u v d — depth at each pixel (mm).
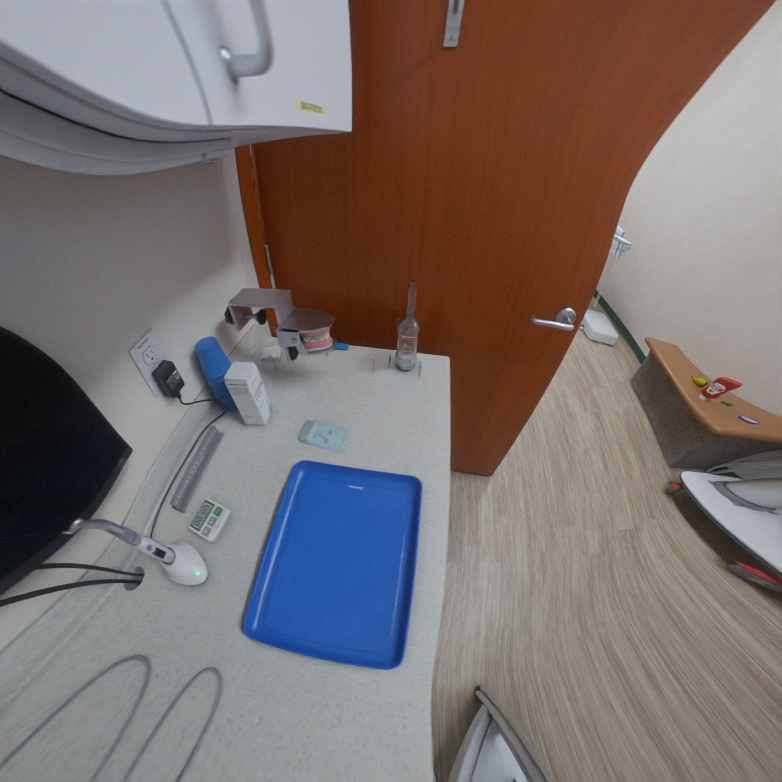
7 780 252
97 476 276
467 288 787
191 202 453
